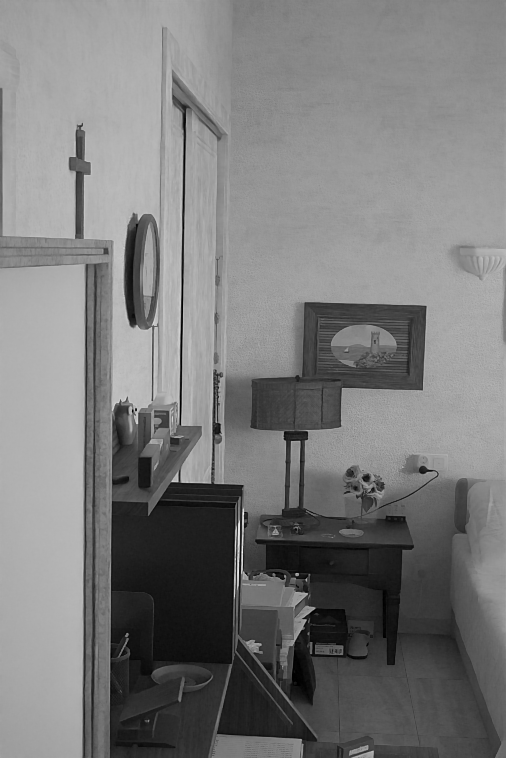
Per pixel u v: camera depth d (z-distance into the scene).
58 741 1.437
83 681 1.563
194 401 4.464
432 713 4.605
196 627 2.276
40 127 1.834
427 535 5.522
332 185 5.366
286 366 5.474
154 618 2.279
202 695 2.118
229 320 5.467
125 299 2.669
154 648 2.286
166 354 3.282
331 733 4.394
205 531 2.254
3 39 1.611
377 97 5.308
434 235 5.362
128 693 2.119
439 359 5.424
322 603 5.592
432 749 2.515
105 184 2.387
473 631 4.533
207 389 4.961
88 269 1.503
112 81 2.430
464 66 5.268
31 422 1.273
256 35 5.312
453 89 5.283
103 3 2.309
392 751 2.500
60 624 1.429
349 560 5.069
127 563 2.269
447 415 5.451
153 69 2.988
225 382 5.330
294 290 5.431
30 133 1.774
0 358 1.155
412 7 5.254
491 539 4.906
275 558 5.101
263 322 5.458
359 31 5.280
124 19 2.548
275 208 5.394
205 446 4.946
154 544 2.262
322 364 5.450
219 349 5.220
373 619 5.572
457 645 5.410
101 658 1.560
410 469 5.491
